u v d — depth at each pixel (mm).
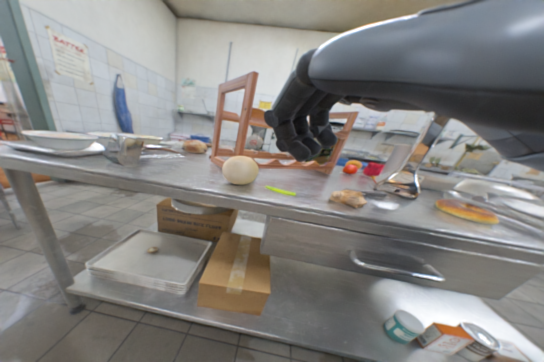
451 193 508
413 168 466
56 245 526
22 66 1347
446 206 382
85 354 560
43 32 1374
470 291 327
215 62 2817
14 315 634
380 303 719
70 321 641
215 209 853
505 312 968
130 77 2189
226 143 2942
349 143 3059
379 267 287
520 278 300
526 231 337
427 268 309
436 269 317
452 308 746
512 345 591
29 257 880
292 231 325
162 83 2736
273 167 497
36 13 1314
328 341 552
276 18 2338
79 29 1581
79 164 349
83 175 336
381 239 306
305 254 345
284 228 325
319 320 613
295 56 2621
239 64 2782
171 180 333
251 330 551
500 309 984
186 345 620
